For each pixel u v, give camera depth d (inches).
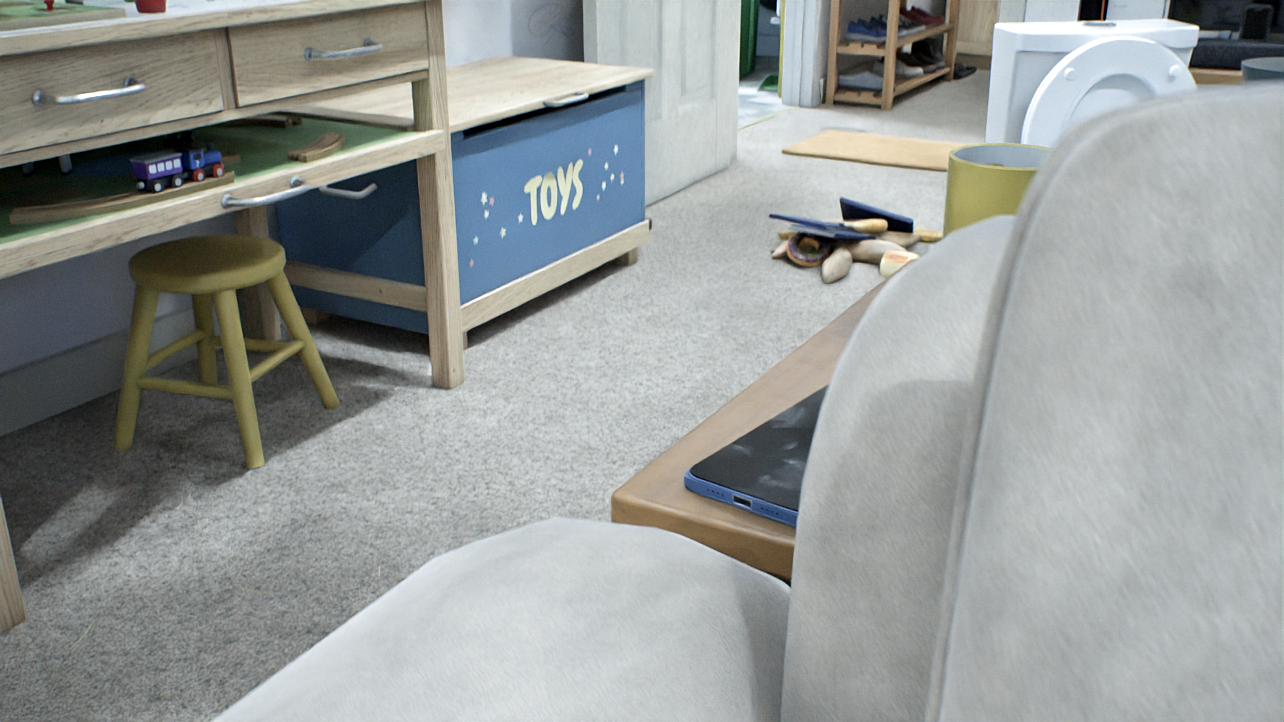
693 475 23.77
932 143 168.98
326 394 87.49
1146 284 8.51
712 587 17.23
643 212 119.34
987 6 226.00
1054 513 8.81
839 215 136.48
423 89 83.46
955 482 13.30
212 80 67.43
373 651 16.02
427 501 75.36
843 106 197.37
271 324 99.72
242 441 79.27
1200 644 7.74
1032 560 8.82
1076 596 8.41
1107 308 8.77
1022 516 9.08
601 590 16.83
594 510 74.27
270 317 99.49
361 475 78.58
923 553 13.67
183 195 67.80
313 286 95.36
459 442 83.03
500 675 15.13
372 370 94.85
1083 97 76.54
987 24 227.00
